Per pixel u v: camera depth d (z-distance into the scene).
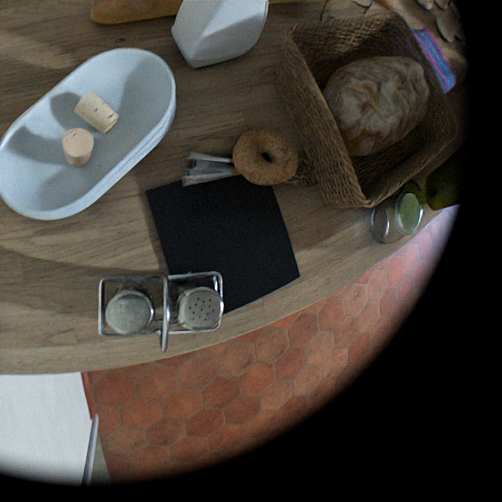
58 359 0.314
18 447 0.262
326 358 0.873
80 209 0.358
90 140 0.342
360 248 0.338
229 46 0.447
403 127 0.342
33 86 0.481
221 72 0.478
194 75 0.477
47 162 0.378
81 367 0.308
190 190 0.399
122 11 0.493
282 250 0.352
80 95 0.408
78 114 0.384
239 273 0.346
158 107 0.391
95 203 0.402
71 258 0.373
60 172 0.372
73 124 0.398
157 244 0.376
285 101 0.443
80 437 0.580
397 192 0.365
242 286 0.338
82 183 0.357
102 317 0.281
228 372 0.933
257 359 0.942
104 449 0.791
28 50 0.510
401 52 0.458
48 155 0.382
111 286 0.355
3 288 0.357
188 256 0.362
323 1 0.546
